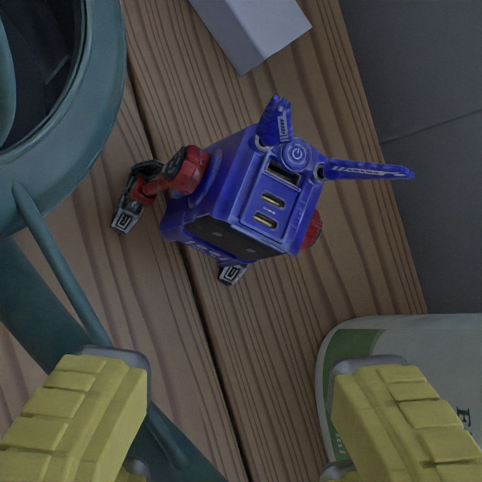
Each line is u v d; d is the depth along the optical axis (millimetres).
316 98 409
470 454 189
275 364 391
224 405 381
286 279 396
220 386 382
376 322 372
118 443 199
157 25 383
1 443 187
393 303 415
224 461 379
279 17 374
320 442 396
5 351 349
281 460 388
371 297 411
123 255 370
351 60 417
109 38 247
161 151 379
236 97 394
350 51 417
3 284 305
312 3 412
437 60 452
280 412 390
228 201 297
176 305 376
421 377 216
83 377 210
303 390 395
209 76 390
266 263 393
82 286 362
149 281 373
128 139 374
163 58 383
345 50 416
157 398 370
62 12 299
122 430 201
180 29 387
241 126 394
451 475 183
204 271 382
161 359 372
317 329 400
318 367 390
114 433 195
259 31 370
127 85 376
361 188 414
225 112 391
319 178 306
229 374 383
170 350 374
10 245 314
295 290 397
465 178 458
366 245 412
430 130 472
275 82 402
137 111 377
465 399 297
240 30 371
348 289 407
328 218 406
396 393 209
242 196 298
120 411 201
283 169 309
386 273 415
